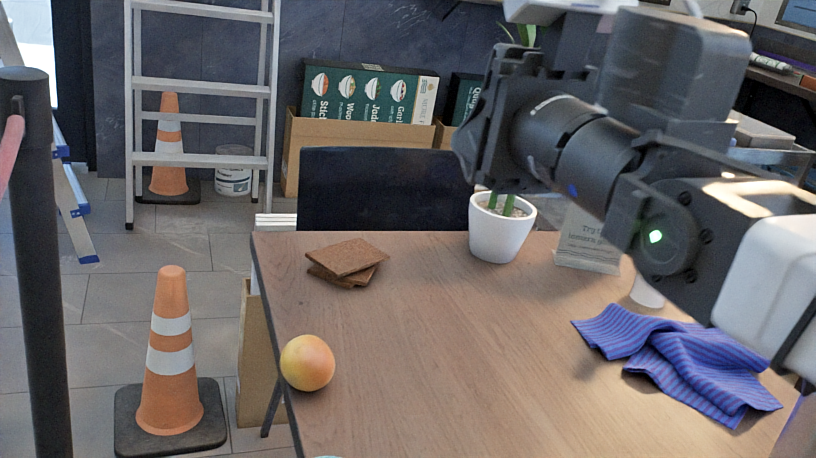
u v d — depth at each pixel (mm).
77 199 2334
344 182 1431
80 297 2184
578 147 386
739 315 286
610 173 361
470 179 479
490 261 1230
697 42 318
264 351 1693
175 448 1657
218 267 2493
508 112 435
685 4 390
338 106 3035
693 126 335
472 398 872
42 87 982
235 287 2391
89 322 2076
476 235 1218
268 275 1060
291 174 3107
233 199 3040
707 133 342
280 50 3011
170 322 1592
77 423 1704
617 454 822
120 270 2365
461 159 517
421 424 811
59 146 2178
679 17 352
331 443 758
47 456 1262
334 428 780
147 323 2120
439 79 3132
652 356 1031
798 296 267
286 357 795
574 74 451
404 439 783
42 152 1022
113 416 1746
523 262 1254
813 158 2008
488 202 1265
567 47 421
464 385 893
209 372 1962
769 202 310
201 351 2041
